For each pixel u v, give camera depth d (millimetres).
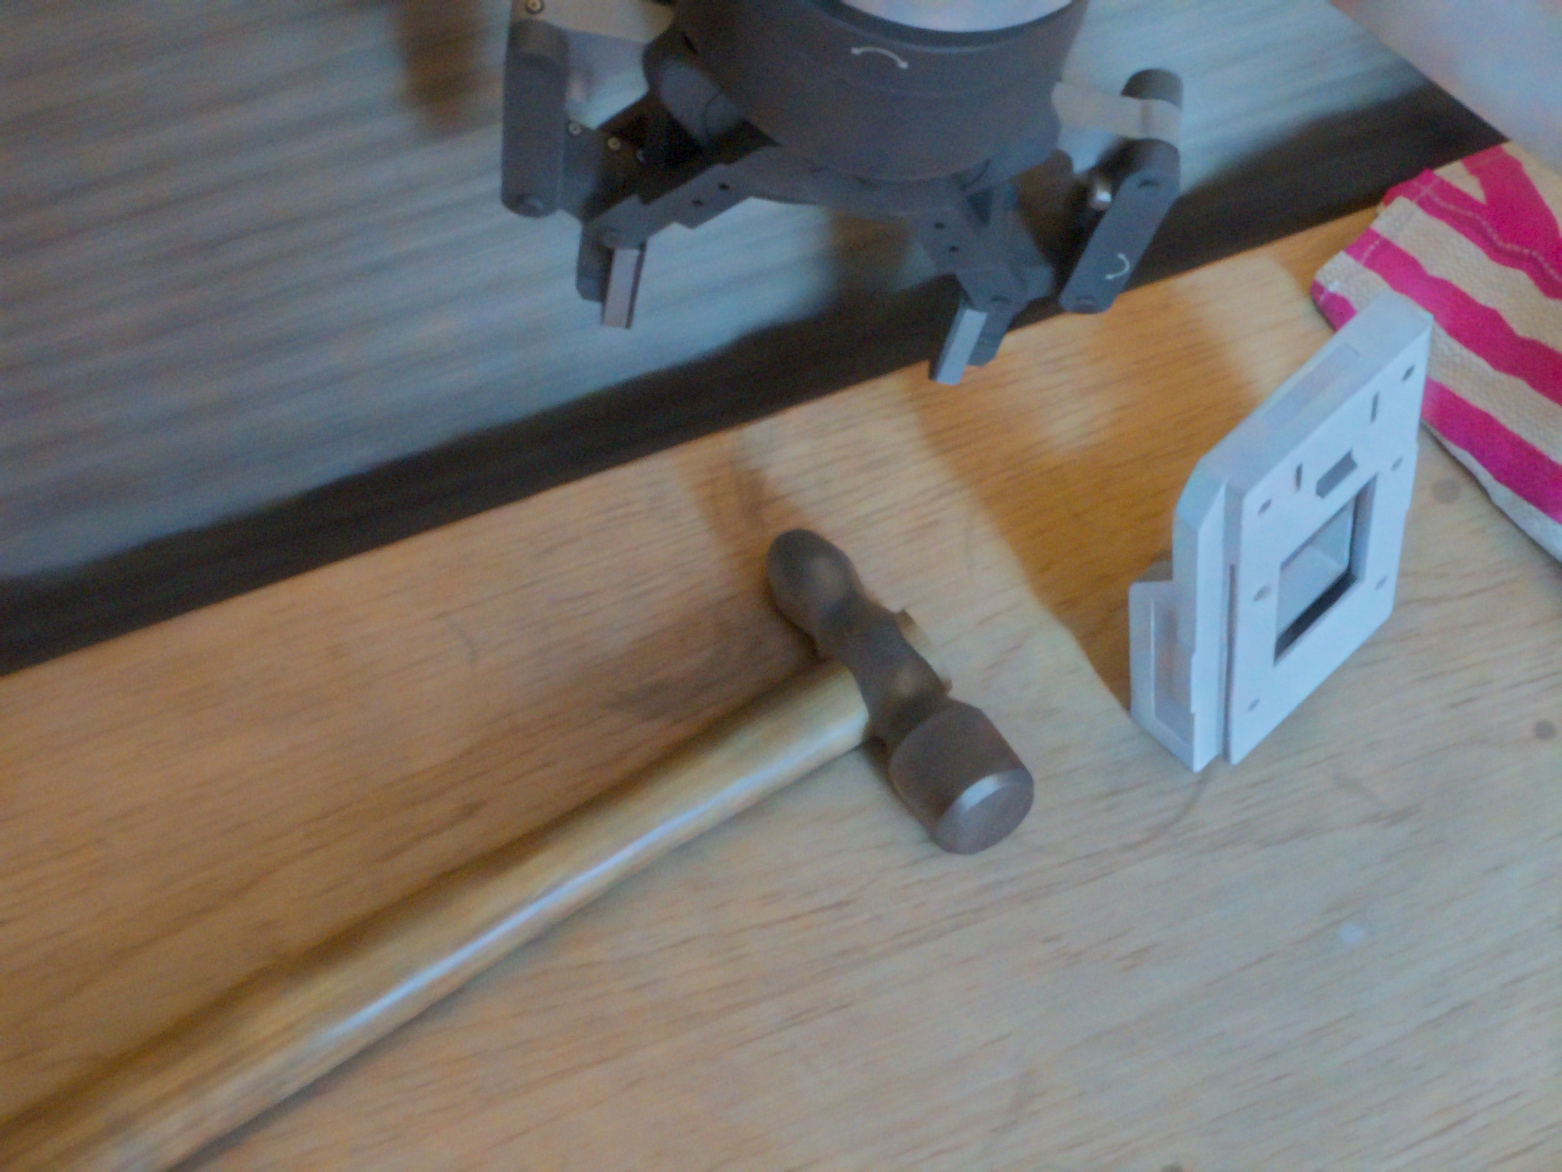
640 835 735
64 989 741
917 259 835
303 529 833
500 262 767
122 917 749
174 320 739
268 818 759
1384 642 778
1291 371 812
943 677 755
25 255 700
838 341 854
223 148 694
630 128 617
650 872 753
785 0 511
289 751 767
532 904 728
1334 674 775
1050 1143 724
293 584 786
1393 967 742
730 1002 739
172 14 654
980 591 785
